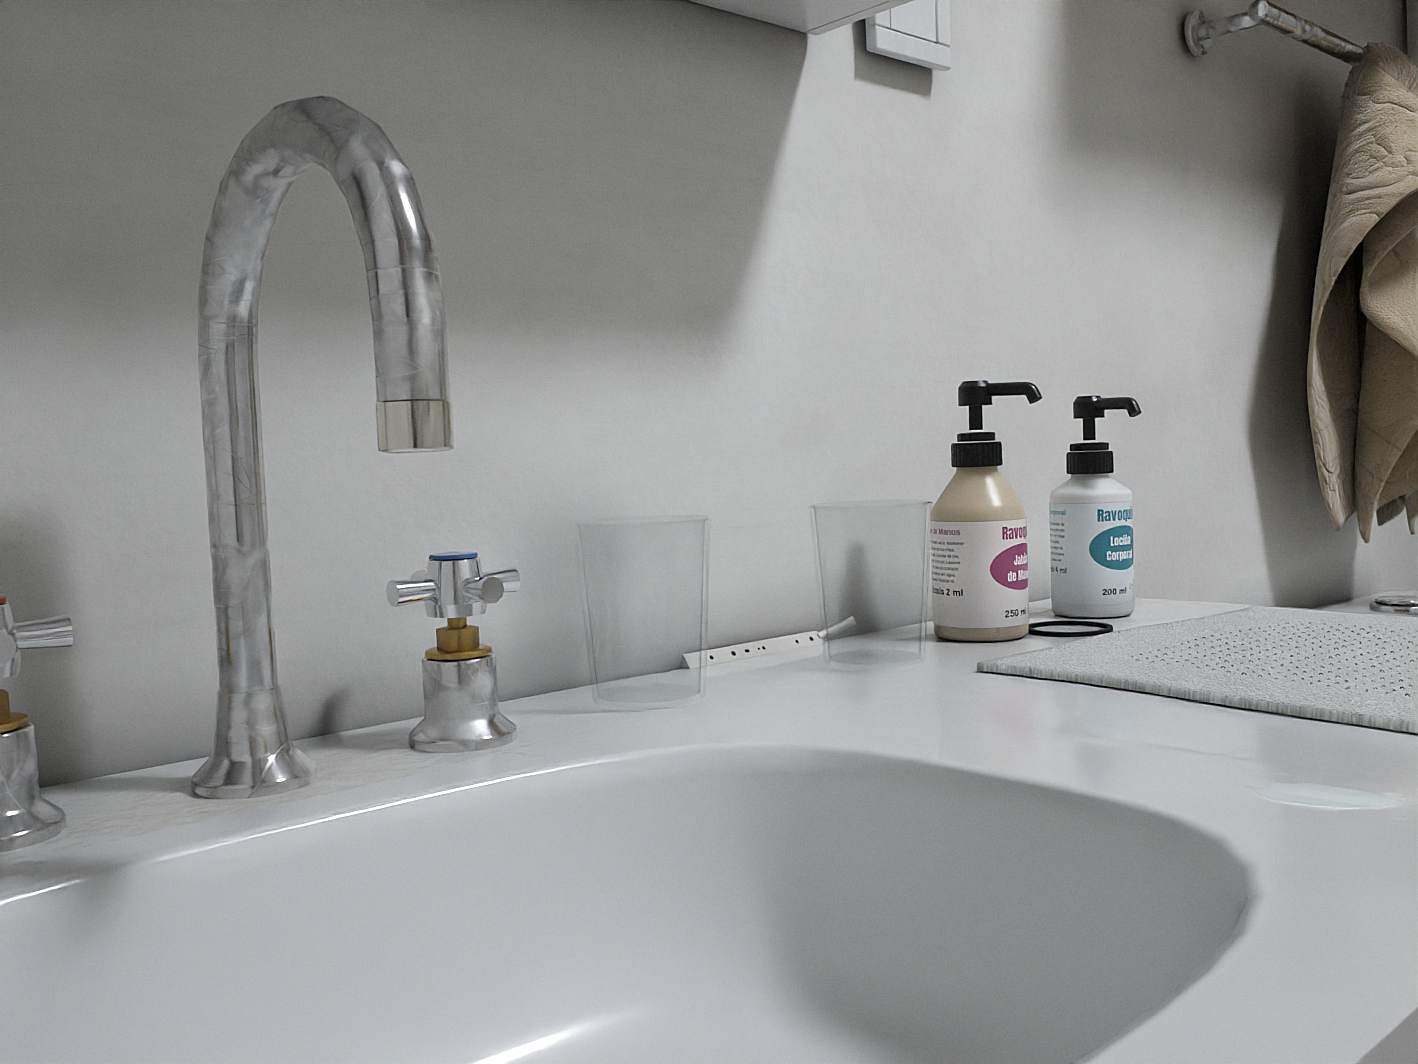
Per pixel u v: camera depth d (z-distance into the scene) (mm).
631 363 743
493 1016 504
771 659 787
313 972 464
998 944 489
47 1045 398
